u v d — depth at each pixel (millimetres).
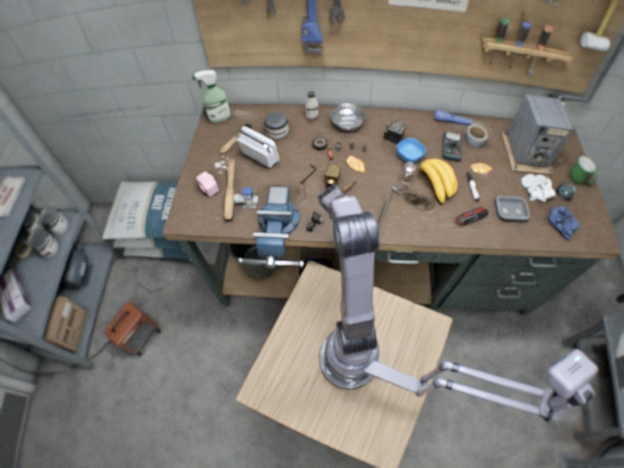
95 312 1990
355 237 705
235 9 1254
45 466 1631
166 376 1926
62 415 1783
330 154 1508
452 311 2105
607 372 1877
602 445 1673
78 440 1722
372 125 1608
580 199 1422
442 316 1361
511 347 1988
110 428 1769
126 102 1680
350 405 1211
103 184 2287
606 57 1272
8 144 1648
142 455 1709
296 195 1428
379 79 1537
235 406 1857
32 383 1846
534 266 1386
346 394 1230
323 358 1248
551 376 664
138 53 1435
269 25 1314
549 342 1991
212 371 1947
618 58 1262
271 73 1538
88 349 1983
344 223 711
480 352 1982
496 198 1391
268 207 1266
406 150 1529
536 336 2013
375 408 1205
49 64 1448
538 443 1716
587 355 1938
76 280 1949
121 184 2164
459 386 816
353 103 1664
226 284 2004
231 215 1346
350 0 1211
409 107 1659
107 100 1664
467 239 1331
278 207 1266
